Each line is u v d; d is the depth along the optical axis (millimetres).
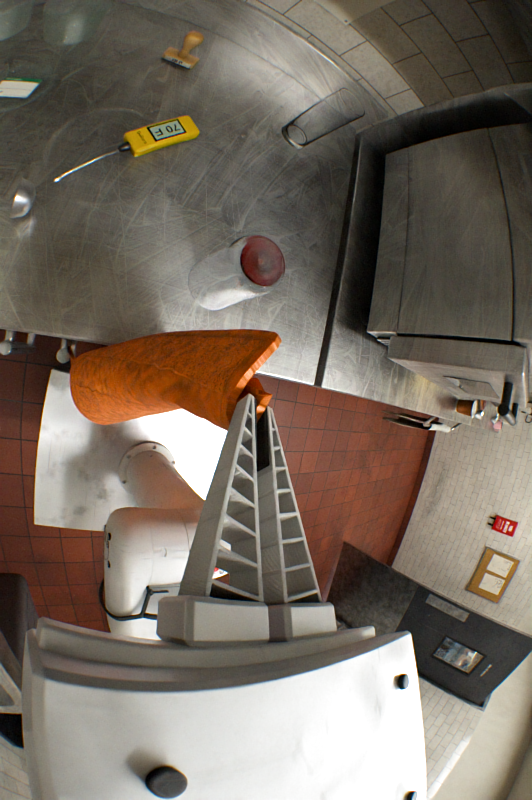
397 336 480
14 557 827
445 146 358
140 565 235
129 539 239
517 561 2088
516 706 850
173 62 189
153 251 298
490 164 292
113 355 230
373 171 517
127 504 514
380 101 351
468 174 334
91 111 172
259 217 375
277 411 1650
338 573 2456
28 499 878
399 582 1928
